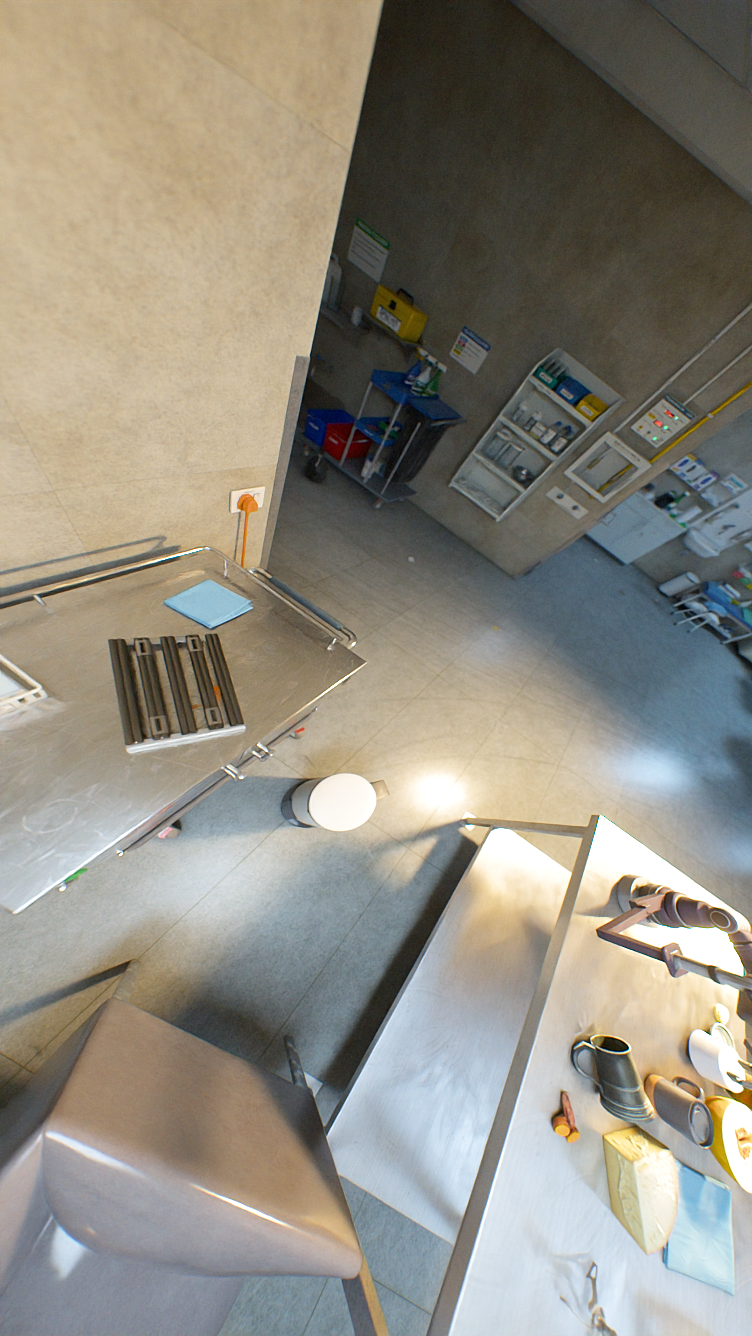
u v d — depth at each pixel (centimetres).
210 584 92.2
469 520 328.1
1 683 60.1
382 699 207.8
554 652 311.4
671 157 154.6
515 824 157.4
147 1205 55.8
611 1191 71.1
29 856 54.4
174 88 38.1
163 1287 63.9
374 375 232.9
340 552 261.1
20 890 52.3
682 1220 73.5
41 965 105.5
